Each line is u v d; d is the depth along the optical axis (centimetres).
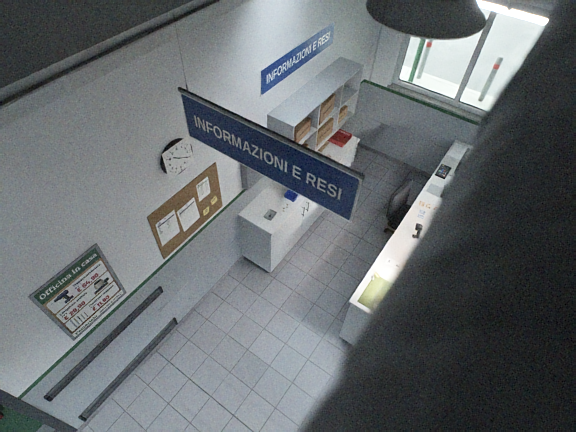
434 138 552.7
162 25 227.3
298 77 396.0
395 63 515.7
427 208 441.1
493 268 16.5
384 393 15.3
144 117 251.4
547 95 26.9
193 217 353.4
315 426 18.9
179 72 258.2
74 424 351.5
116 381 372.7
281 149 185.5
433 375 14.1
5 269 218.1
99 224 262.5
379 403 15.2
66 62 192.3
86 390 342.2
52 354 283.6
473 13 135.2
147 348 393.4
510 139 26.2
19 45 171.1
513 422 11.3
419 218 431.2
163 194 304.4
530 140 24.5
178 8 233.1
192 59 262.4
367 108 588.0
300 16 346.5
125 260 303.4
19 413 312.6
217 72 289.7
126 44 211.6
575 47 32.2
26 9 166.7
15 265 222.4
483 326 15.1
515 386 11.9
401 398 14.4
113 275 298.7
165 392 390.8
